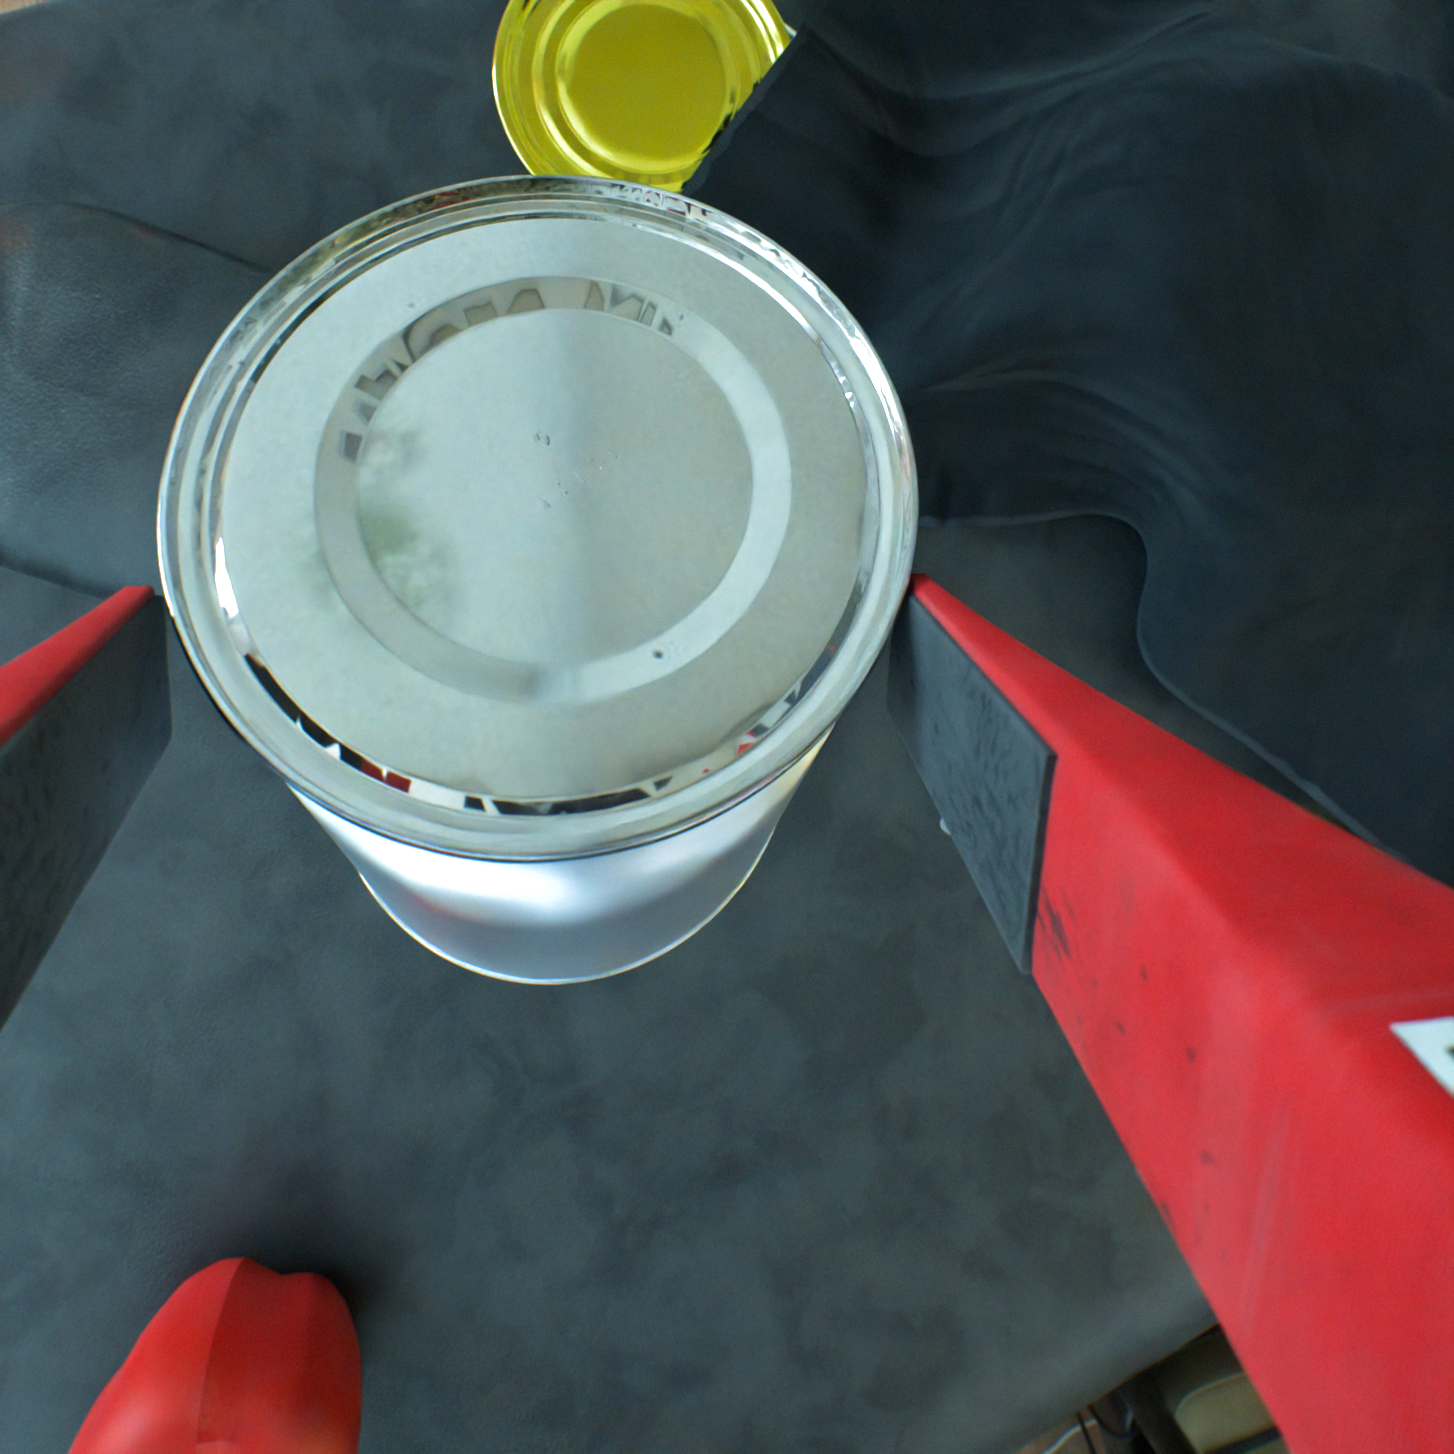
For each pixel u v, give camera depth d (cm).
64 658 11.6
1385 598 38.4
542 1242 39.8
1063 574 46.0
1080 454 43.3
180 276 36.0
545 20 39.4
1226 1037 8.1
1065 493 45.3
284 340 16.1
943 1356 42.2
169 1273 37.7
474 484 15.5
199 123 42.1
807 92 40.4
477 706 13.7
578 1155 40.3
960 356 37.9
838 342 17.6
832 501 16.0
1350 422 35.3
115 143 41.5
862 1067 42.4
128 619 13.0
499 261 17.4
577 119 39.1
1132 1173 44.0
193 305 35.7
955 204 42.3
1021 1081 43.4
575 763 13.6
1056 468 44.5
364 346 16.2
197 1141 38.3
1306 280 35.7
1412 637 39.4
